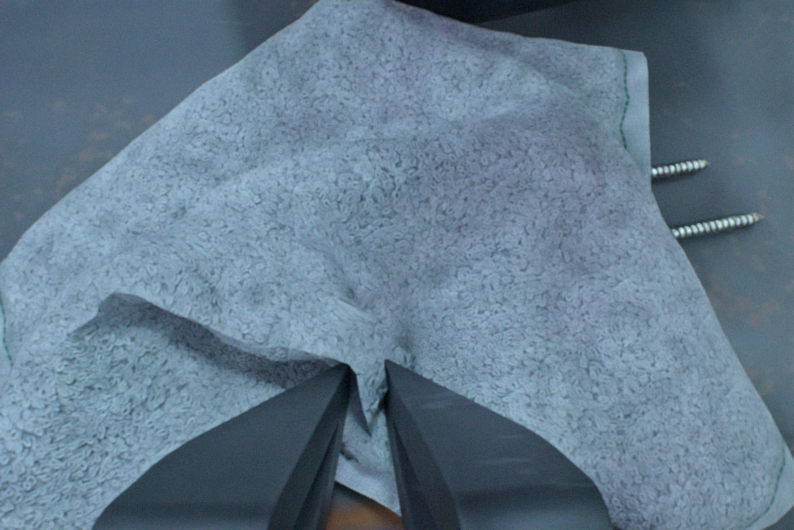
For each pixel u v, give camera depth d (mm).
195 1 219
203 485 71
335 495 153
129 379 120
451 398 108
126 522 64
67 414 114
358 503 152
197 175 165
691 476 121
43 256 162
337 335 123
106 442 118
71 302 111
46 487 113
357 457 135
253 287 120
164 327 125
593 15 216
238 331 115
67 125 198
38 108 201
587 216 133
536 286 129
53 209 167
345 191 122
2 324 163
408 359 143
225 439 86
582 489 72
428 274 133
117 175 167
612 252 134
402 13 168
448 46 160
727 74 205
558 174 132
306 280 130
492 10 209
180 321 127
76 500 116
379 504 152
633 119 177
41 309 160
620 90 182
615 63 185
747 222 178
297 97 162
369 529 150
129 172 166
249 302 117
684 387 128
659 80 204
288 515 76
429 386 116
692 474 121
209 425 127
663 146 194
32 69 207
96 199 166
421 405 104
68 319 112
